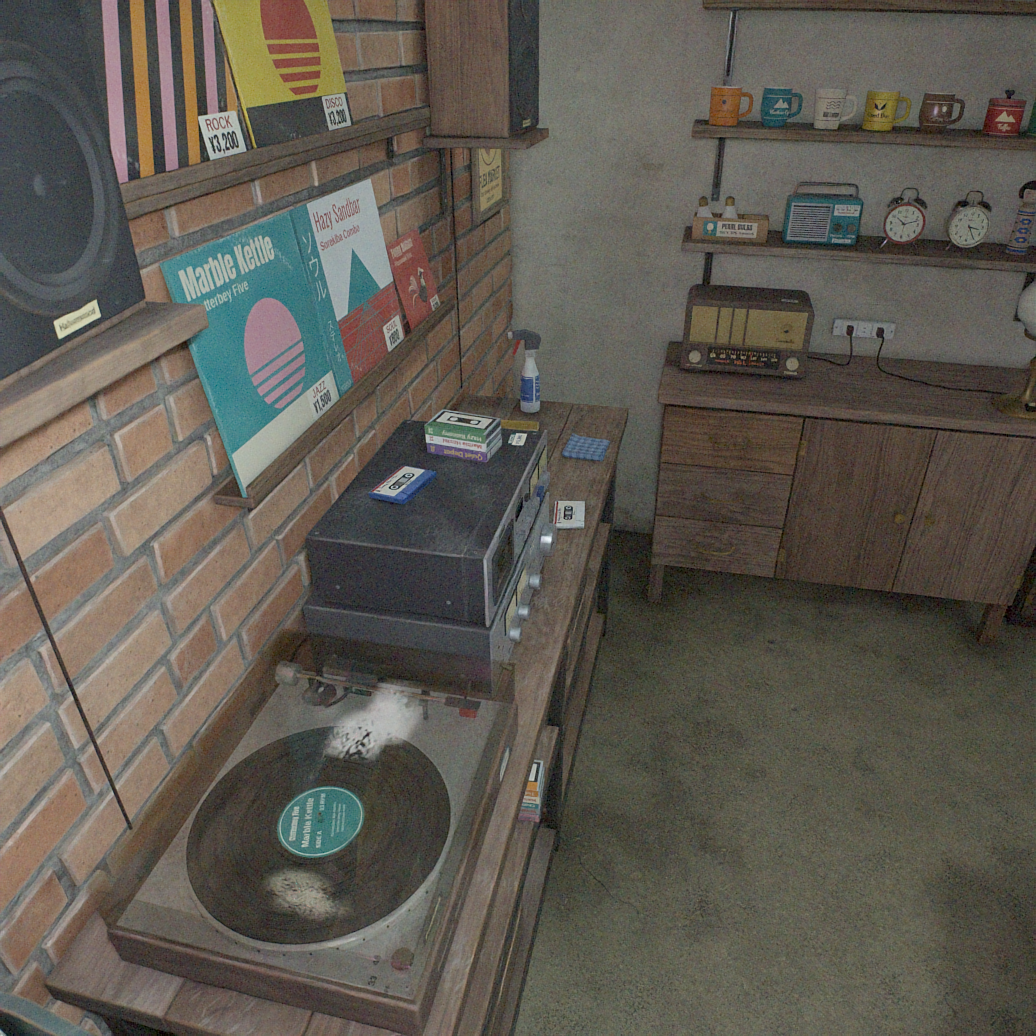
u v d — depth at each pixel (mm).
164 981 855
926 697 2286
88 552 868
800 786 2020
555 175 2451
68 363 532
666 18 2171
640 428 2828
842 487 2294
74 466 832
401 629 1185
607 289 2599
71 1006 909
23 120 479
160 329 597
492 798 1007
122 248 590
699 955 1646
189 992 845
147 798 1035
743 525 2430
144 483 956
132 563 955
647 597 2676
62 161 517
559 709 1618
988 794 1988
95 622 894
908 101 2011
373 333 1460
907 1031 1506
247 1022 819
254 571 1226
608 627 2569
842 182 2286
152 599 1004
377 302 1477
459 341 2116
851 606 2654
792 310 2231
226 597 1157
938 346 2461
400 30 1547
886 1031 1508
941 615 2609
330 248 1307
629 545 2976
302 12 1117
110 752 940
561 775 1741
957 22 2027
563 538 1617
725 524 2440
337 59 1217
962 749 2117
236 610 1185
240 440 1066
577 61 2274
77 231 538
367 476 1285
